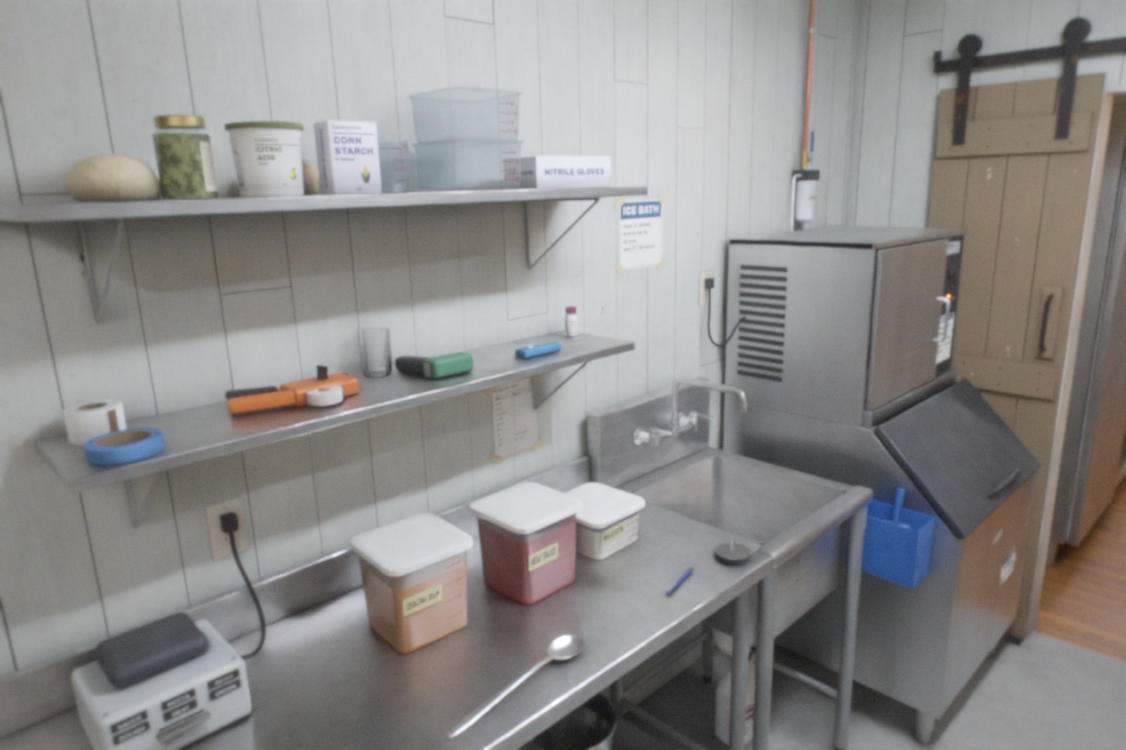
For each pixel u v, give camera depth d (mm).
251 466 1493
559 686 1317
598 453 2132
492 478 1951
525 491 1695
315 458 1588
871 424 2265
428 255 1705
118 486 1329
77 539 1297
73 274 1231
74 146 1204
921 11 2749
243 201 1112
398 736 1207
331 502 1632
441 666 1382
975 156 2665
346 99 1510
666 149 2230
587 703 2003
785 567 1934
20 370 1201
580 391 2134
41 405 1228
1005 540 2481
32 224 1182
